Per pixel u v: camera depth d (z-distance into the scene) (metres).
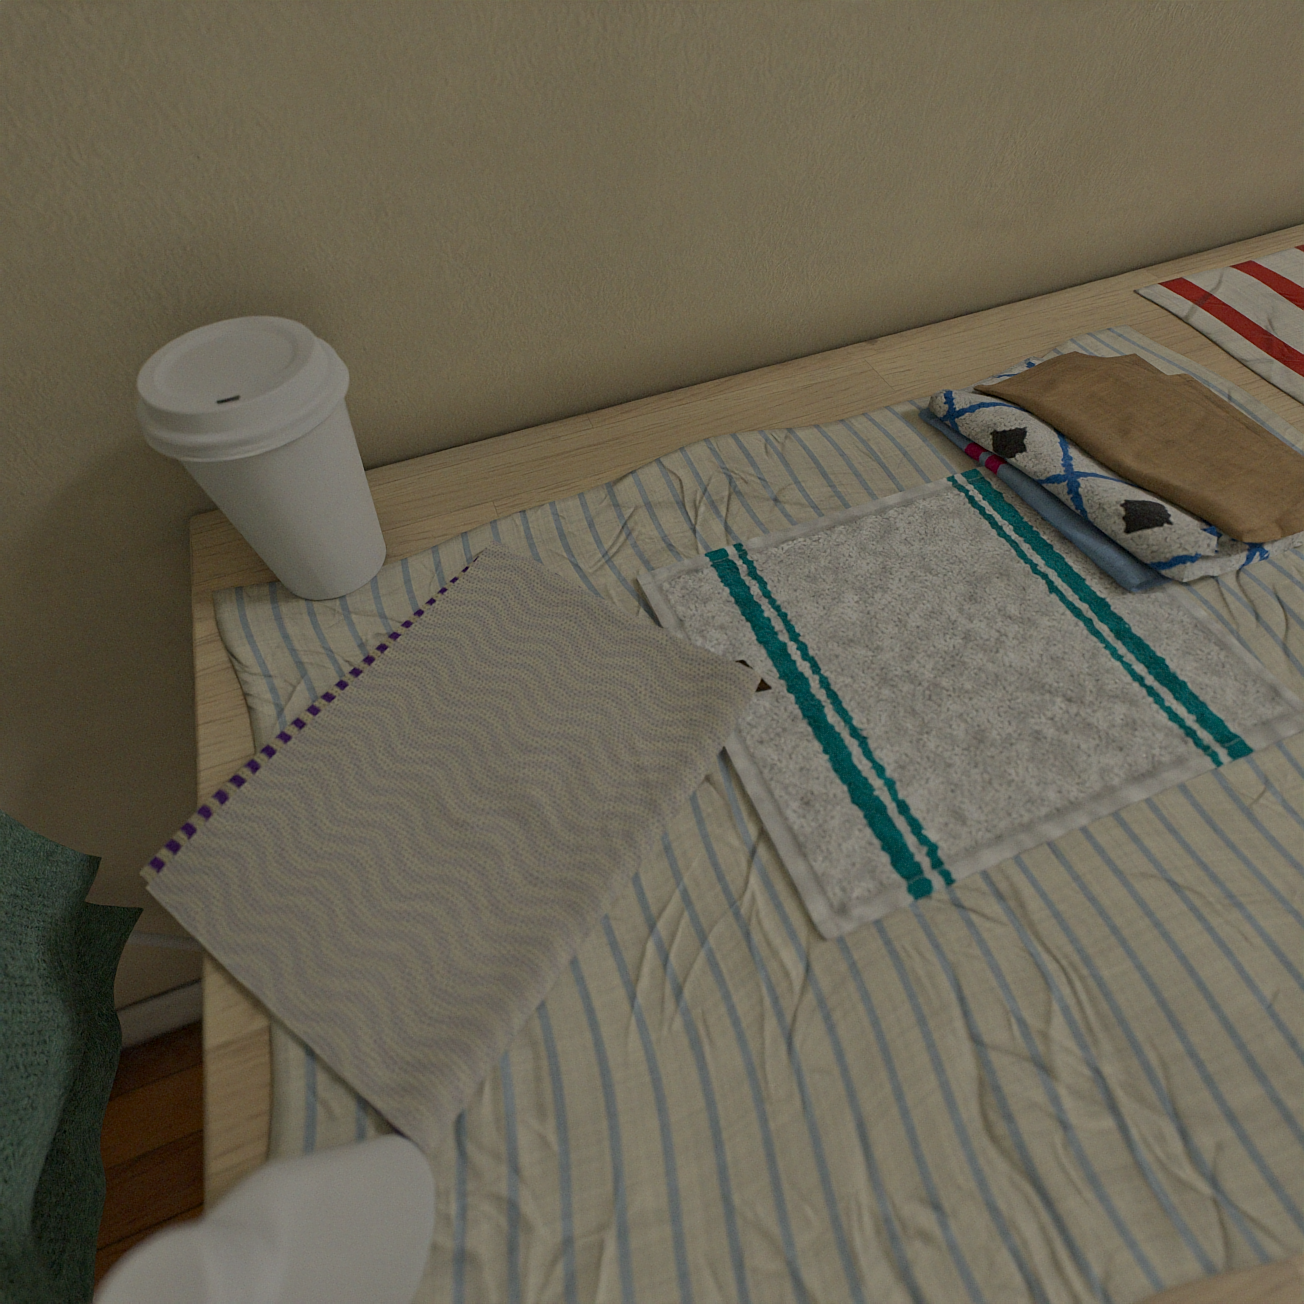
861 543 0.419
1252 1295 0.237
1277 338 0.521
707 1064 0.276
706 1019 0.285
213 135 0.325
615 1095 0.271
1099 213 0.532
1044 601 0.391
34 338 0.360
